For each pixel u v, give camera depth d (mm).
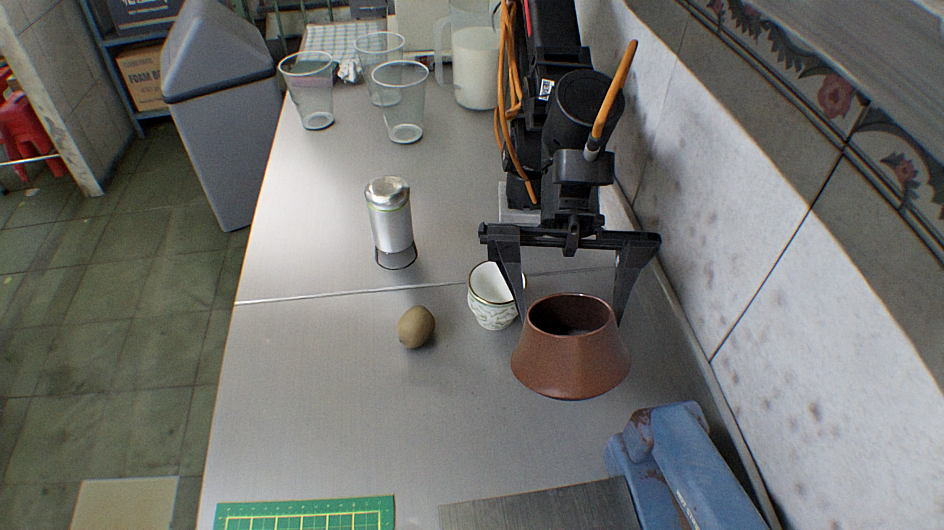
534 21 510
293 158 845
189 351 1555
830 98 313
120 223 1953
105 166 2090
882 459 293
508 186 729
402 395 555
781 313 397
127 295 1699
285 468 493
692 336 534
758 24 374
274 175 812
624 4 622
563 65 493
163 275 1768
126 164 2232
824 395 350
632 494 433
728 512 335
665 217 588
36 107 1698
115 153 2178
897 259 277
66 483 1233
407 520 465
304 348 591
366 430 526
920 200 252
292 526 452
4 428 1319
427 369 578
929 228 248
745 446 449
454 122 930
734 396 474
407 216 626
